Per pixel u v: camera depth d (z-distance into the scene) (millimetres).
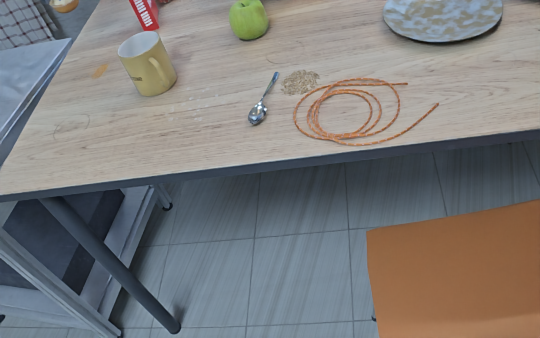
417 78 721
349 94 736
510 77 672
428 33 779
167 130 792
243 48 902
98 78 974
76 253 1336
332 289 1325
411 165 1546
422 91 699
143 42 869
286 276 1392
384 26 836
